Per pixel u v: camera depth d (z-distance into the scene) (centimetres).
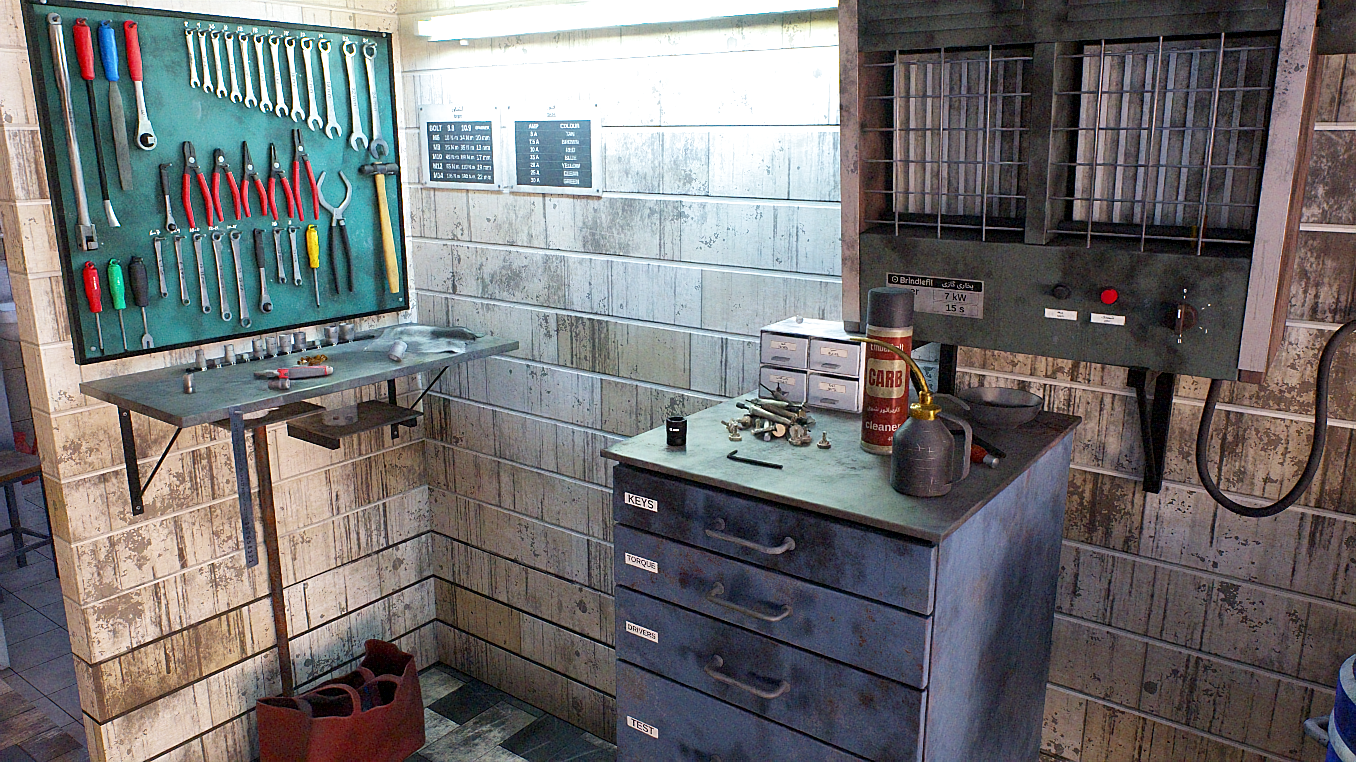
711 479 130.5
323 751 220.9
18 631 310.5
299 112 227.1
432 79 245.0
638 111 208.6
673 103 202.8
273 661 246.7
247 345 228.5
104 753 215.6
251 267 224.5
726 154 197.5
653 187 210.1
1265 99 126.5
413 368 216.3
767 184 193.1
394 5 247.2
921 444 121.6
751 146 193.6
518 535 259.5
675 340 214.7
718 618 137.4
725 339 206.6
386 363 217.3
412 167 256.2
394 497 270.3
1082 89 139.1
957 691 129.5
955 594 122.8
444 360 223.2
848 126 152.1
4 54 181.1
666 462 136.4
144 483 213.7
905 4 141.1
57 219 190.5
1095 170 142.1
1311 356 143.7
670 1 190.1
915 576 116.2
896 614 118.8
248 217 222.1
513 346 240.4
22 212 187.2
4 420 366.3
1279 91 117.4
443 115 244.8
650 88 205.5
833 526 121.8
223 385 197.9
